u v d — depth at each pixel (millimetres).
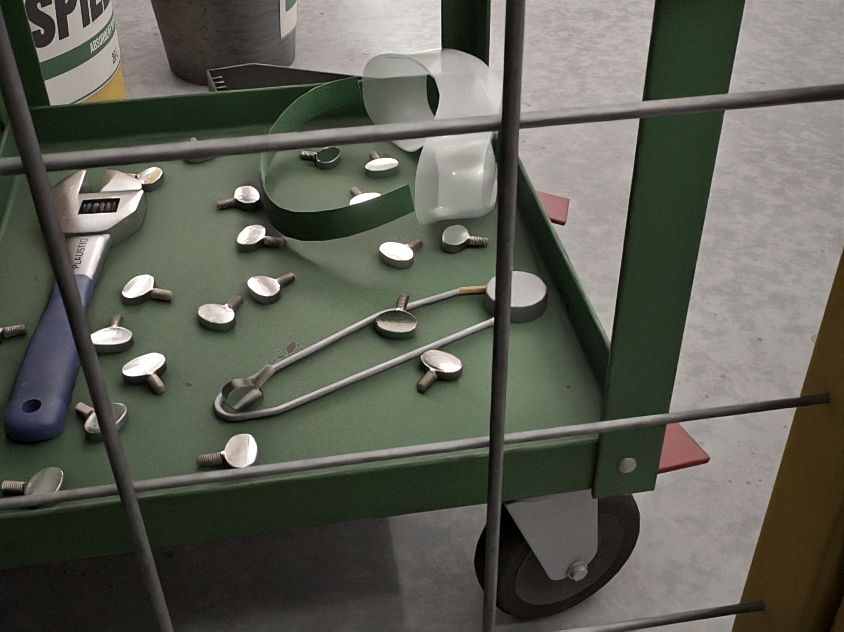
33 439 494
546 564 543
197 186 692
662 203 376
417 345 555
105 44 971
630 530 571
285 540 640
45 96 722
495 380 204
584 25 1287
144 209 660
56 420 496
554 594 581
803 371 760
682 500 662
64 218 634
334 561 627
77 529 434
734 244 894
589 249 891
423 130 170
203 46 1126
